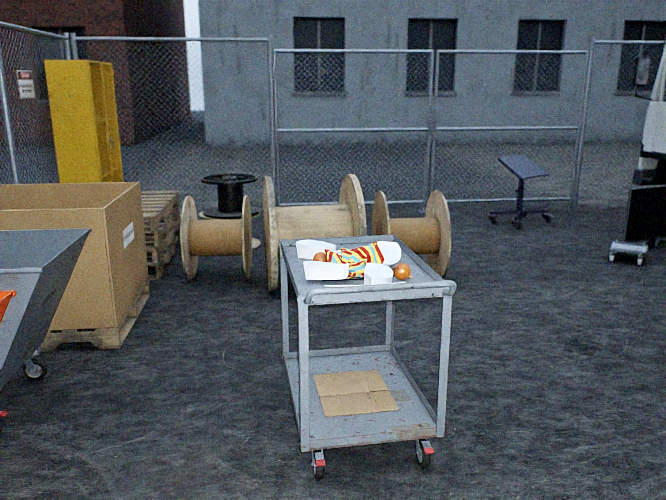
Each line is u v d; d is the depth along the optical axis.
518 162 6.884
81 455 2.635
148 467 2.552
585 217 7.303
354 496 2.372
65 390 3.193
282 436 2.775
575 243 6.117
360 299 2.260
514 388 3.211
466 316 4.203
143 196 5.658
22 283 2.522
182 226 4.596
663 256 5.656
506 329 3.981
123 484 2.444
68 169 6.033
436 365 3.473
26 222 3.436
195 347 3.712
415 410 2.678
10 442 2.730
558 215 7.414
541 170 6.918
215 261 5.506
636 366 3.459
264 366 3.462
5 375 2.755
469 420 2.906
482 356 3.587
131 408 3.015
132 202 4.155
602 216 7.357
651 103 6.906
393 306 3.188
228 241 4.807
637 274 5.124
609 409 3.004
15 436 2.777
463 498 2.360
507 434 2.790
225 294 4.644
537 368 3.436
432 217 4.889
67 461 2.593
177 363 3.500
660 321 4.113
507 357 3.574
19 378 3.323
